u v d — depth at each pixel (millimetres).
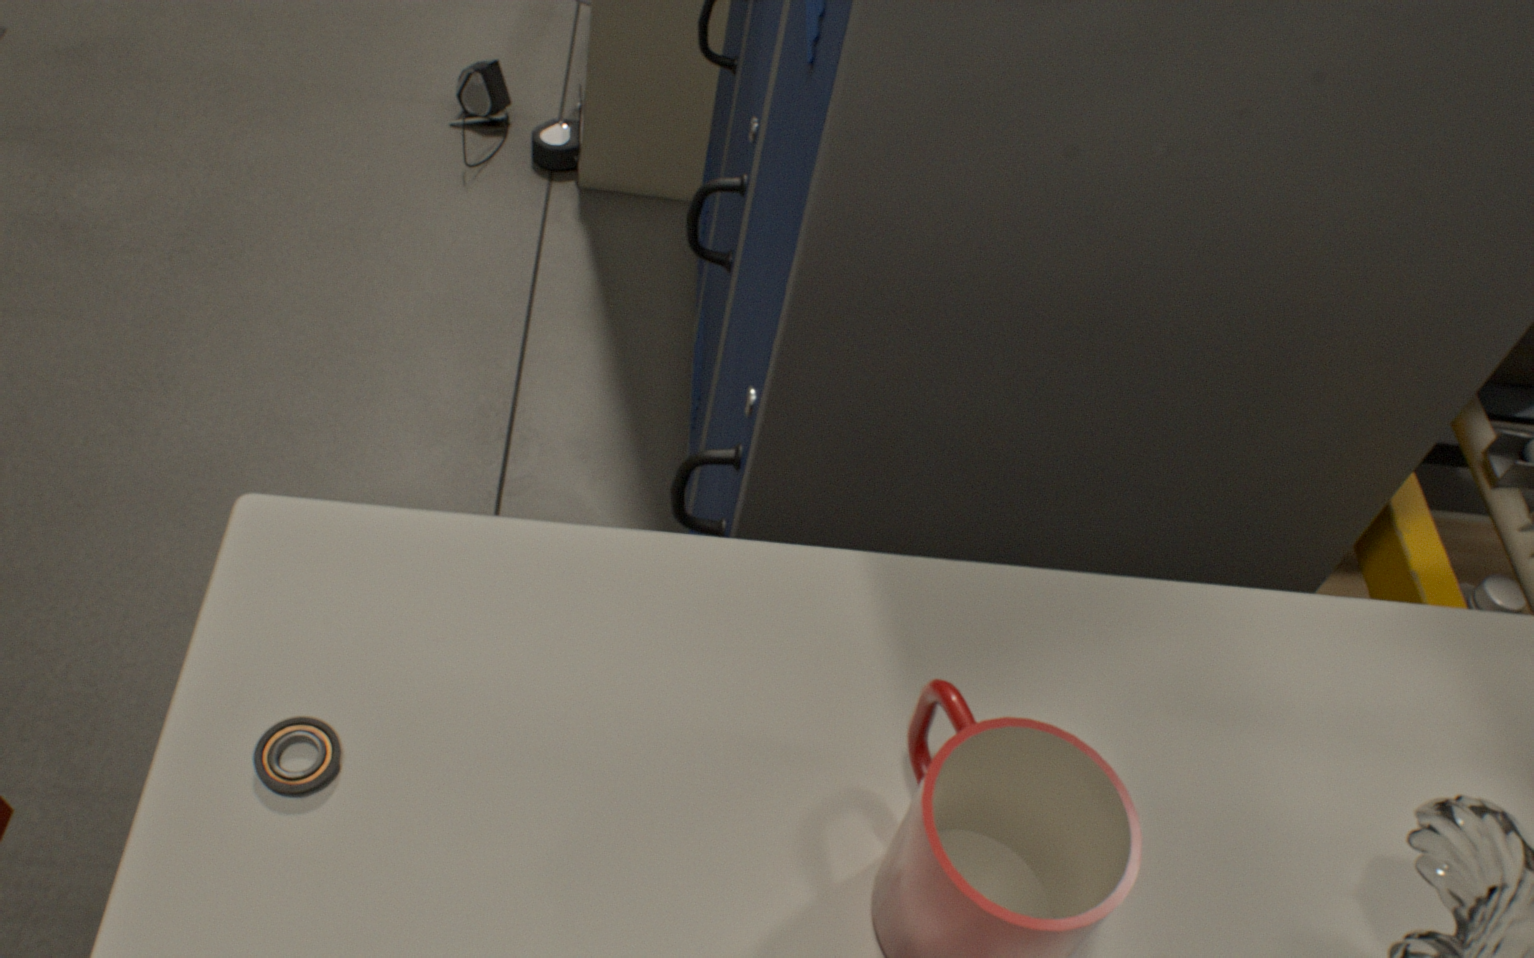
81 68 1957
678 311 1847
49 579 1436
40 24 2003
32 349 1623
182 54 2014
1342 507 978
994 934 495
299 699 597
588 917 557
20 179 1797
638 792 596
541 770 595
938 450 927
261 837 556
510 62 2135
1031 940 493
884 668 658
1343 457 936
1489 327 844
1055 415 901
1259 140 736
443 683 613
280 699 595
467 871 561
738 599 669
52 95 1911
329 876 550
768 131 1052
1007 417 902
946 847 597
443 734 598
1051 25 682
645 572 670
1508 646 733
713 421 1286
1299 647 708
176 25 2055
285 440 1601
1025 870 596
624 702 622
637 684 629
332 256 1803
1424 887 631
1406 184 759
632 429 1701
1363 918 616
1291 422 909
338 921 540
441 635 628
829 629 667
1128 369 869
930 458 933
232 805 562
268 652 608
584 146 1918
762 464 937
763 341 935
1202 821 633
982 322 837
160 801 558
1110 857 531
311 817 564
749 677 642
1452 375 876
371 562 647
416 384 1688
